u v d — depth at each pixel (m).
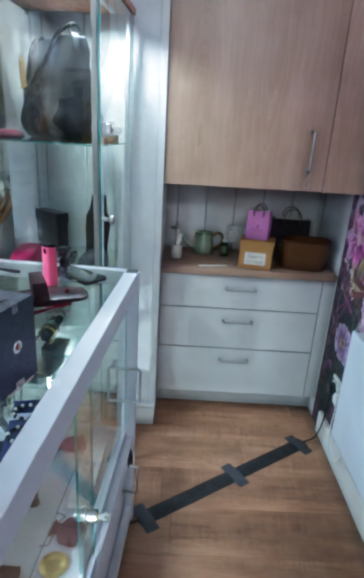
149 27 1.467
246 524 1.523
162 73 1.512
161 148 1.596
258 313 1.974
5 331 0.597
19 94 1.540
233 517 1.548
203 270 1.891
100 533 1.048
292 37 1.480
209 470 1.756
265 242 1.874
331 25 1.467
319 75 1.521
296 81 1.528
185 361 2.061
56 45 1.160
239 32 1.476
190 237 2.209
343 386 1.537
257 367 2.070
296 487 1.699
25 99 1.353
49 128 1.198
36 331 1.860
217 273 1.895
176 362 2.063
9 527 0.455
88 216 1.502
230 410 2.140
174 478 1.705
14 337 0.619
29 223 1.699
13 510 0.463
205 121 1.574
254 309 1.967
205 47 1.492
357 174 1.636
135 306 1.224
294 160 1.619
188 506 1.582
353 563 1.404
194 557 1.393
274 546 1.447
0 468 0.496
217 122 1.575
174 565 1.363
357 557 1.425
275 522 1.538
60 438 0.611
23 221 1.696
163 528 1.488
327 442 1.871
